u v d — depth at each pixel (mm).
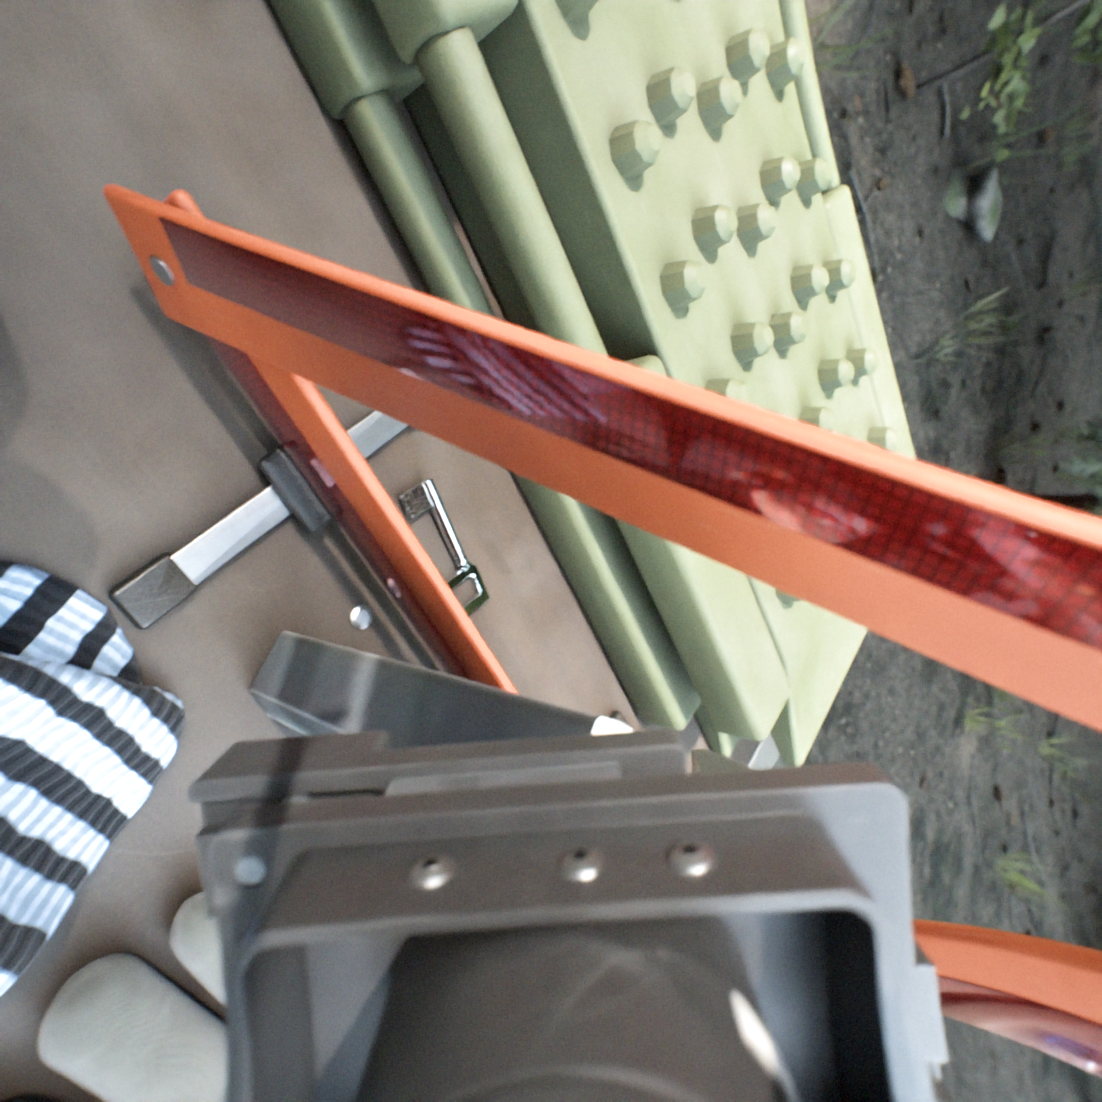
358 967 110
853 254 475
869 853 107
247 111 277
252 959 93
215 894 108
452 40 250
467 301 316
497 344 156
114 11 251
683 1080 72
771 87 397
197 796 124
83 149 241
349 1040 112
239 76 276
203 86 267
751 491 141
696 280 317
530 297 294
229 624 270
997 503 114
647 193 318
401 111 326
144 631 250
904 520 125
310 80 292
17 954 210
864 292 487
